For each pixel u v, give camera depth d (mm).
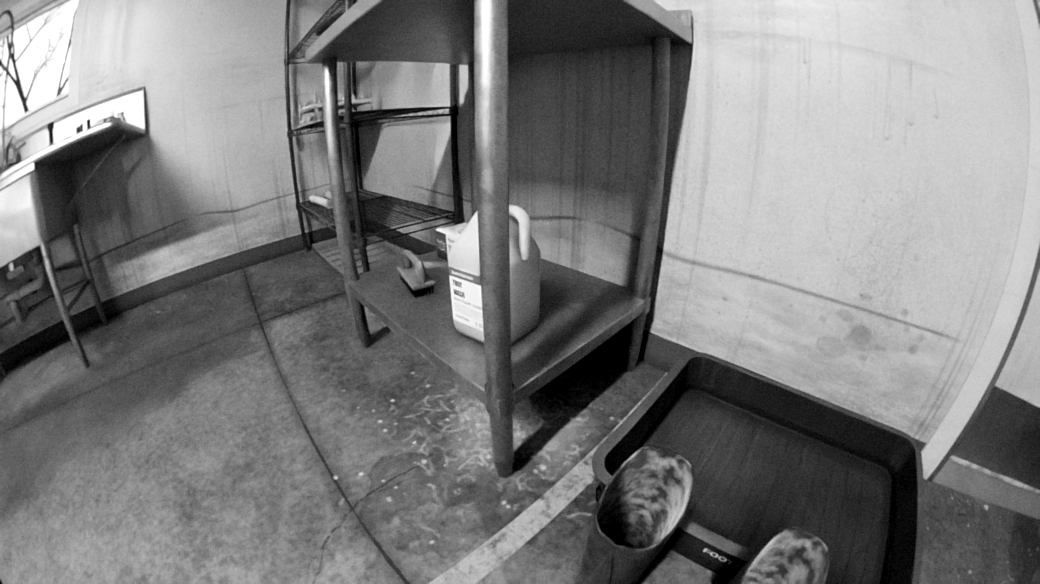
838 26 423
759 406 753
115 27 670
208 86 1262
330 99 782
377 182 1967
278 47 1466
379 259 1792
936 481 412
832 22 429
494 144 419
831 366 645
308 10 1490
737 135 679
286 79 1523
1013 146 191
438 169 1497
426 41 730
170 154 1226
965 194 328
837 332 622
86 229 917
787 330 715
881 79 403
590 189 1007
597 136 935
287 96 1564
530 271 697
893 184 457
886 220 488
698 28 643
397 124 1640
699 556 454
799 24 483
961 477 367
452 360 669
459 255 672
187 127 1254
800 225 637
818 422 642
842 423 597
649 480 357
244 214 1657
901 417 510
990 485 272
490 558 512
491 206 450
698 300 870
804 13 464
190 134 1281
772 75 574
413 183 1676
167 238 1334
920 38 293
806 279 656
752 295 762
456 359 672
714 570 439
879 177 477
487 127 410
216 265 1594
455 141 1311
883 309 529
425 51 839
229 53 1274
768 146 637
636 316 879
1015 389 265
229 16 1175
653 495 361
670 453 331
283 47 1487
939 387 428
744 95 635
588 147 966
